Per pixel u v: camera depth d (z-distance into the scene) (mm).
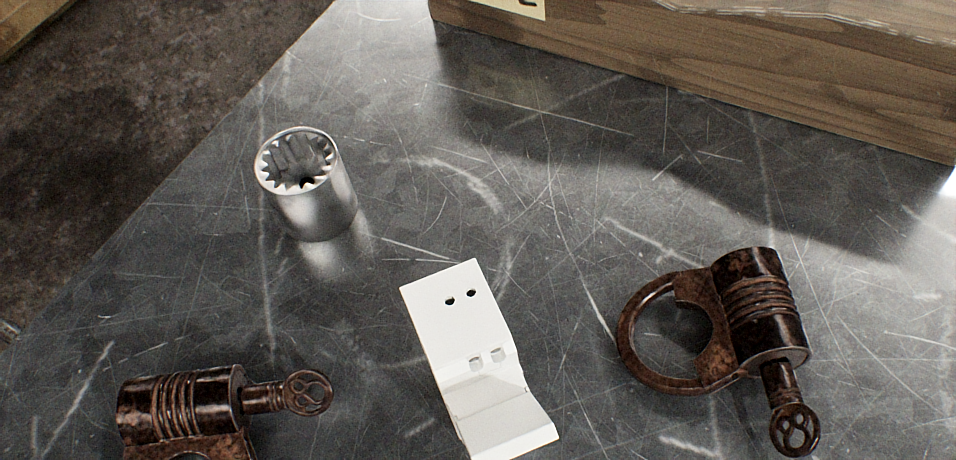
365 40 596
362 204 527
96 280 518
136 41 1846
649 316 472
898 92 472
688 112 539
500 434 354
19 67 1840
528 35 567
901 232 483
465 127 549
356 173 540
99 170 1678
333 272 505
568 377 459
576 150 532
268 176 486
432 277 398
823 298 468
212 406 434
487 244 505
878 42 451
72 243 1597
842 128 512
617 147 530
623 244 496
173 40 1836
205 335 493
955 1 447
